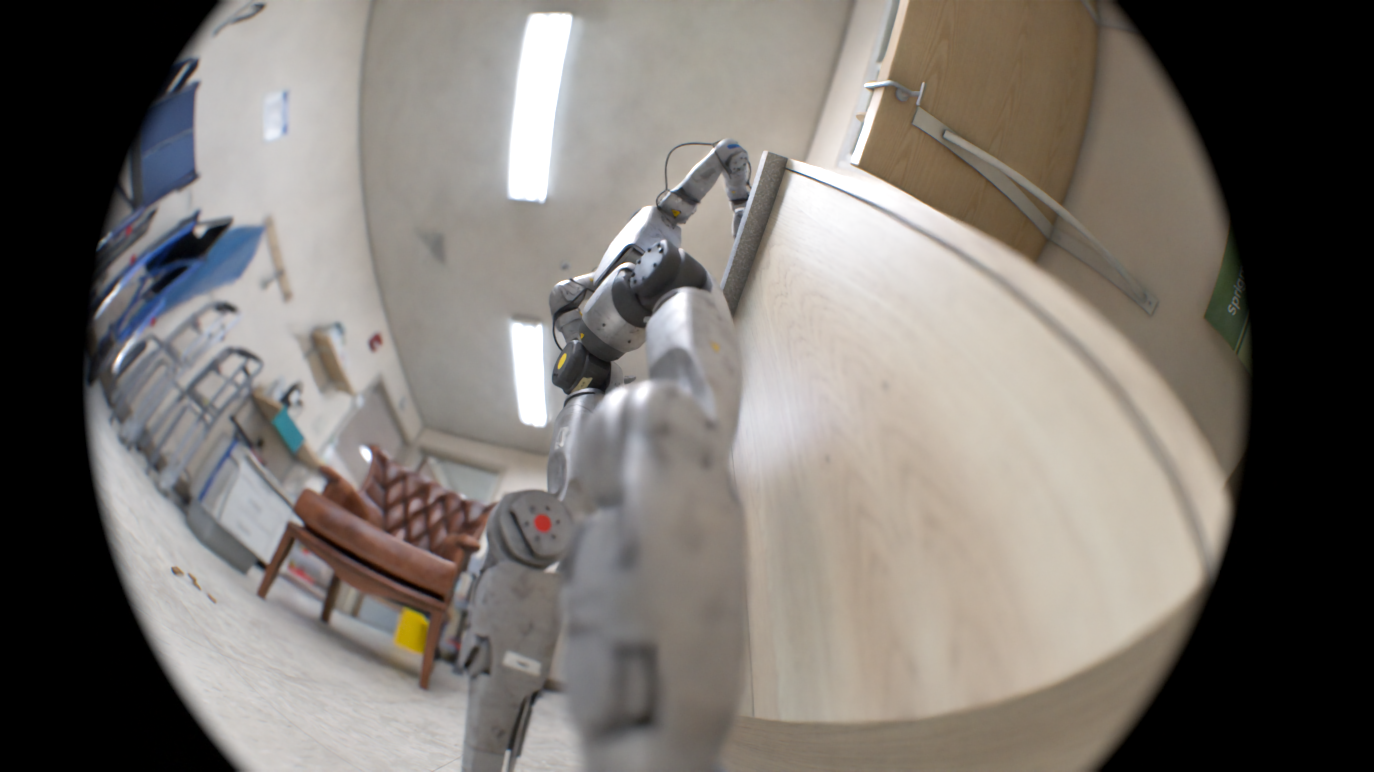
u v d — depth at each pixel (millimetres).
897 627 157
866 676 159
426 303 2406
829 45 1213
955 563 135
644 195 1914
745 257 655
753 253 648
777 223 543
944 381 180
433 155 1651
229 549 412
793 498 348
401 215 1900
